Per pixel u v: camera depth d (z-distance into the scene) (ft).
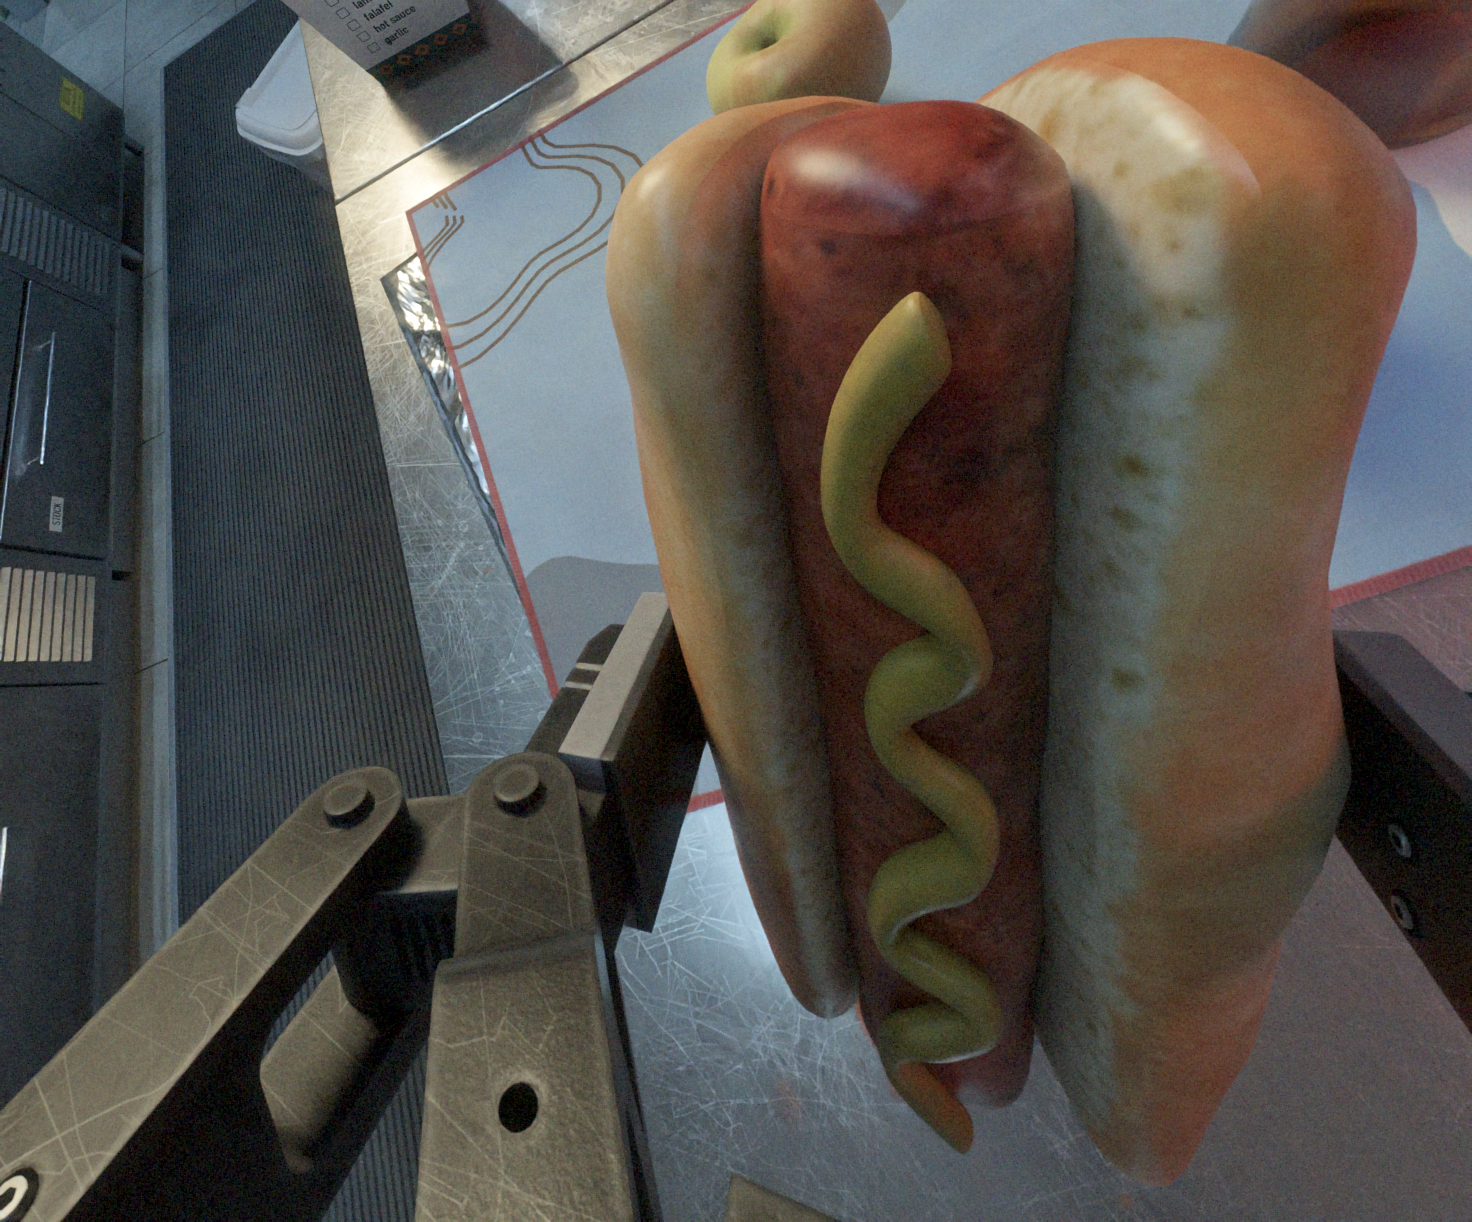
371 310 1.305
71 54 10.012
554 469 1.012
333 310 5.612
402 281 1.298
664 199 0.191
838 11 0.840
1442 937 0.193
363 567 4.545
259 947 0.205
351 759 4.073
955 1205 0.593
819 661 0.257
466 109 1.408
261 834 4.143
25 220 5.770
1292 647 0.173
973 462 0.172
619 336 0.221
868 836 0.272
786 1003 0.688
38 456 4.806
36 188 6.049
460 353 1.168
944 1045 0.279
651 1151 0.689
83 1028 0.193
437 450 1.120
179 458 5.727
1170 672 0.171
